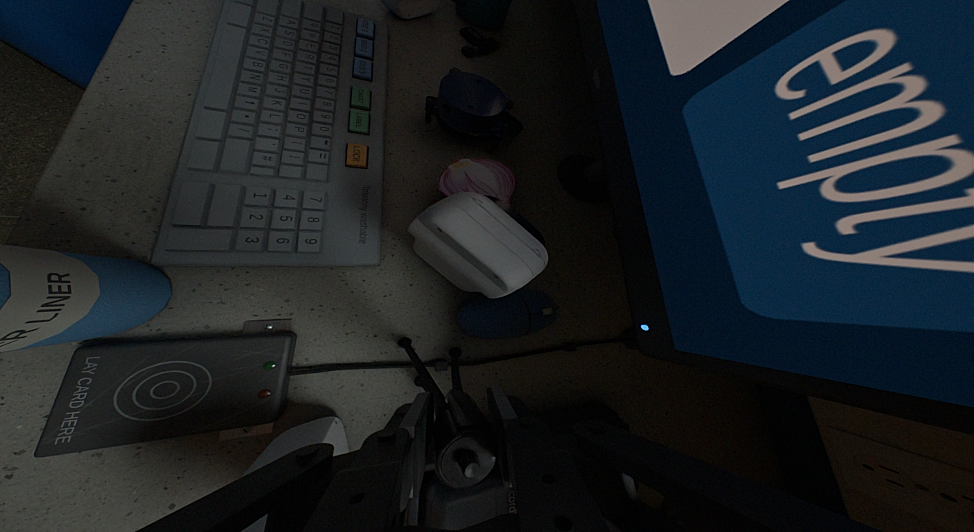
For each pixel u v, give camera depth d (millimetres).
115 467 139
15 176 669
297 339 181
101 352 140
